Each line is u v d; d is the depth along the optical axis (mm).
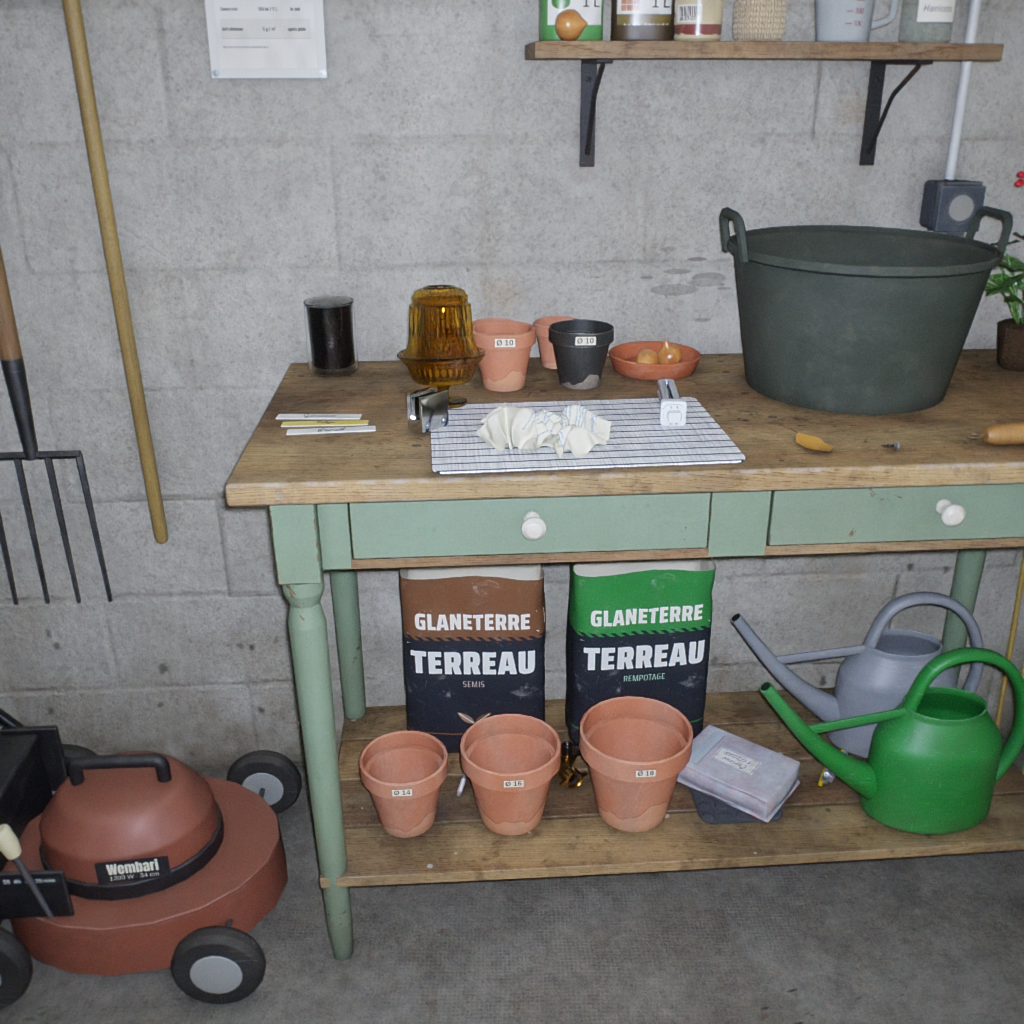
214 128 1533
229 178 1564
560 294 1669
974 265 1305
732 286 1680
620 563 1761
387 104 1535
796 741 1804
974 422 1378
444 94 1534
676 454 1258
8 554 1738
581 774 1685
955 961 1566
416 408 1336
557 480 1207
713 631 1959
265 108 1525
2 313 1553
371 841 1575
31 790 1710
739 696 1935
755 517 1312
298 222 1598
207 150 1545
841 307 1335
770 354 1445
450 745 1767
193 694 1944
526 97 1542
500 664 1697
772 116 1573
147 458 1709
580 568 1754
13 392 1606
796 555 1902
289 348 1678
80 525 1787
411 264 1634
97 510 1777
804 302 1360
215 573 1843
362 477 1202
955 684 1723
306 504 1245
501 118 1554
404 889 1720
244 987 1484
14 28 1458
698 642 1718
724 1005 1498
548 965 1570
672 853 1547
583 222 1624
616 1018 1479
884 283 1302
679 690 1751
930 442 1304
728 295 1685
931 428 1355
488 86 1534
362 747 1796
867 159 1602
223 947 1449
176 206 1576
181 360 1675
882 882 1724
